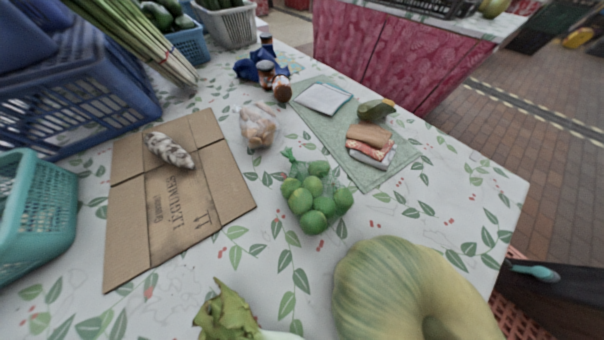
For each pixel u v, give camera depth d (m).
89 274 0.231
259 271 0.237
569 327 0.292
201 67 0.607
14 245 0.193
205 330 0.183
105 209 0.288
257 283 0.229
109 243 0.249
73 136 0.396
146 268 0.231
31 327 0.196
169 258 0.239
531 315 0.346
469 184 0.323
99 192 0.307
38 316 0.202
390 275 0.151
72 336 0.193
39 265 0.230
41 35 0.285
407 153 0.365
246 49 0.705
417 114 1.578
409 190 0.315
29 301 0.211
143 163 0.341
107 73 0.309
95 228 0.268
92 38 0.347
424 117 1.679
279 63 0.620
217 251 0.252
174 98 0.490
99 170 0.337
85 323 0.200
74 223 0.267
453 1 0.987
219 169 0.332
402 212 0.290
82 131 0.406
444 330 0.124
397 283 0.145
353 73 1.920
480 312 0.135
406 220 0.281
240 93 0.503
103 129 0.410
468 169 0.344
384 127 0.414
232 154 0.360
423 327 0.134
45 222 0.232
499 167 0.348
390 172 0.335
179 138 0.381
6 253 0.187
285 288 0.226
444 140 0.394
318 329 0.201
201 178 0.319
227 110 0.454
